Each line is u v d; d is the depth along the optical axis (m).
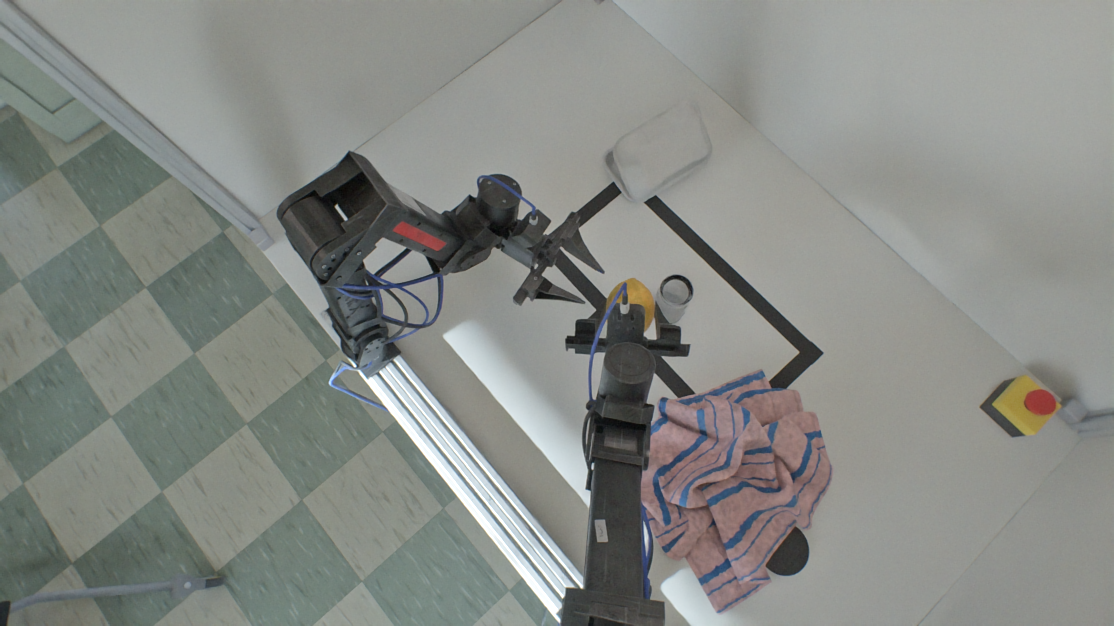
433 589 1.748
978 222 0.896
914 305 1.050
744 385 1.008
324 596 1.745
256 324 1.979
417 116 1.164
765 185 1.117
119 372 1.936
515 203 0.845
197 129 0.876
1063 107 0.696
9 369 1.941
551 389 1.013
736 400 0.972
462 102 1.173
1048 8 0.642
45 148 2.171
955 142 0.837
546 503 0.961
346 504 1.817
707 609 0.916
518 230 0.843
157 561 1.775
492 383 1.016
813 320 1.043
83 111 2.098
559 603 0.892
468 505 0.961
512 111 1.166
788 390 0.997
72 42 0.681
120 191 2.119
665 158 1.034
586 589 0.521
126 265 2.040
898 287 1.059
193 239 2.065
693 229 1.093
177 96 0.817
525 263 0.908
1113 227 0.744
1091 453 0.930
